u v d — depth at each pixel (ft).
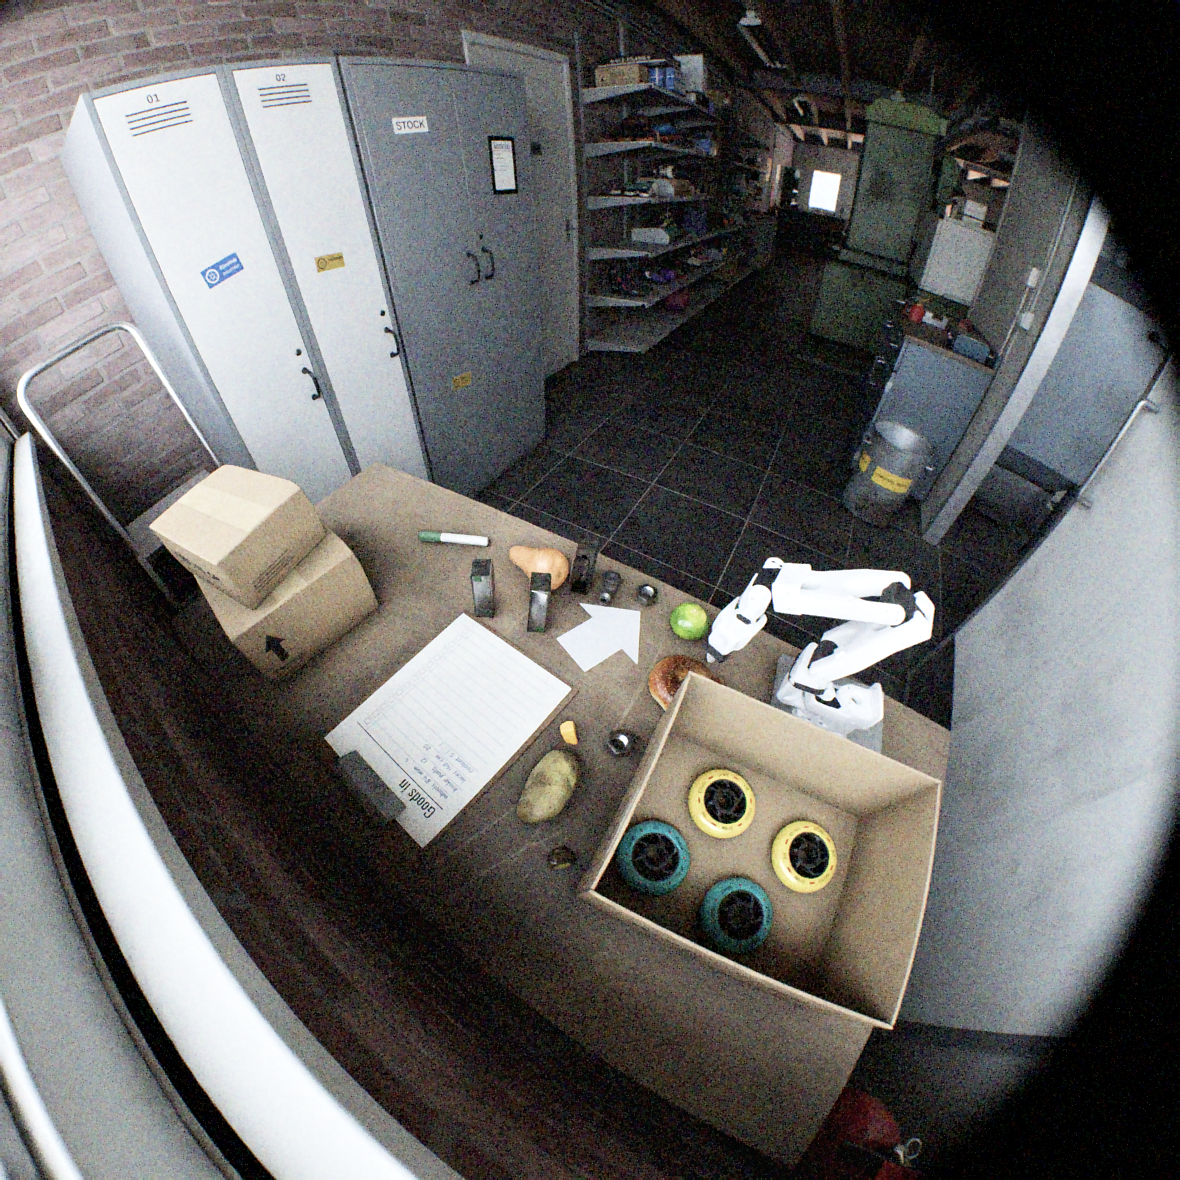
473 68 3.052
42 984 0.341
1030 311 2.464
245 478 2.023
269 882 1.158
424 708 1.938
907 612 0.941
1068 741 1.243
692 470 6.805
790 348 10.023
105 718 0.824
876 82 6.241
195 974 0.461
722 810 1.373
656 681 1.768
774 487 6.277
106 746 0.736
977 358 3.523
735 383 8.740
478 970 2.011
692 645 1.934
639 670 1.903
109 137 1.635
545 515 6.555
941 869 1.873
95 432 3.665
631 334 10.107
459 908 1.393
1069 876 0.844
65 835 0.611
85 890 0.543
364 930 1.389
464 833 1.573
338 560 2.001
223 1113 0.329
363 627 2.309
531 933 1.301
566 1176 0.514
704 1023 0.985
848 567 5.028
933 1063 0.975
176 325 2.778
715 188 9.314
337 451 4.595
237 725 3.050
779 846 1.248
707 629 1.870
